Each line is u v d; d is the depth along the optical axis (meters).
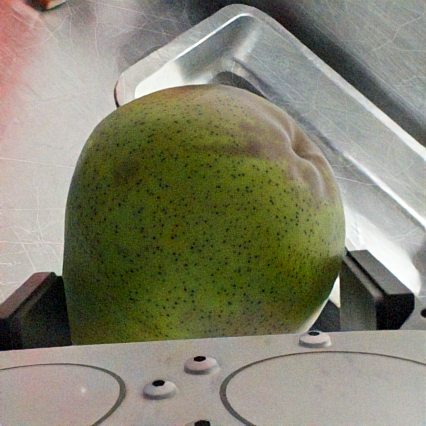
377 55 0.407
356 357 0.077
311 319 0.146
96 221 0.134
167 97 0.143
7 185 0.307
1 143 0.319
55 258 0.296
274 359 0.078
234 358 0.080
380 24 0.395
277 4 0.426
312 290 0.137
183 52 0.356
